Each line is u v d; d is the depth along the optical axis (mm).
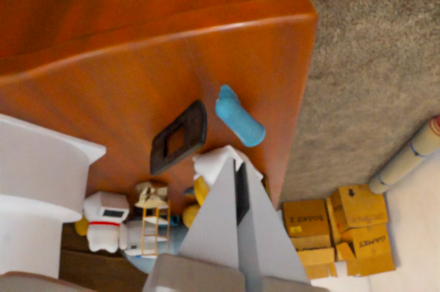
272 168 396
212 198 98
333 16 730
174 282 63
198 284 65
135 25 174
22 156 223
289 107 244
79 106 221
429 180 1658
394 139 1569
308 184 2349
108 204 432
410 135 1528
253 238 92
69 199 254
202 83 205
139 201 405
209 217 90
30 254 218
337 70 961
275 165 385
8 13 229
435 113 1284
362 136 1501
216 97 222
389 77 1001
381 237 2227
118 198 454
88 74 186
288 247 93
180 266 67
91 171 360
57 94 202
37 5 231
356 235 2279
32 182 223
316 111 1220
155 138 278
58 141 257
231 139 297
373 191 2273
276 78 205
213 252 79
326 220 2810
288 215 2891
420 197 1784
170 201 541
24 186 216
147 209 547
